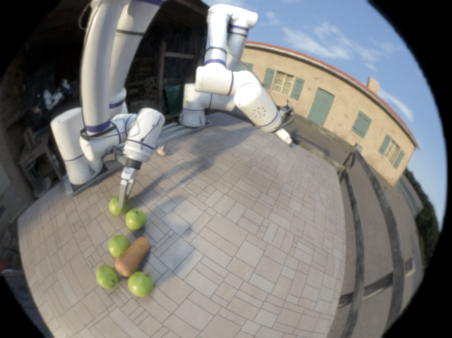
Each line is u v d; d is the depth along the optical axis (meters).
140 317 0.209
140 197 0.506
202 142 0.884
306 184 0.733
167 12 1.112
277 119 0.436
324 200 0.652
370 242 1.301
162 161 0.687
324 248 0.429
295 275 0.352
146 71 2.486
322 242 0.452
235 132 1.086
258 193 0.622
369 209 1.965
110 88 0.372
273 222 0.513
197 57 1.955
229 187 0.624
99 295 0.213
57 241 0.264
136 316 0.208
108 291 0.234
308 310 0.246
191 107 0.889
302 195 0.656
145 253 0.333
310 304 0.262
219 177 0.663
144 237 0.395
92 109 0.271
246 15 0.413
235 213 0.525
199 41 1.744
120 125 0.413
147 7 0.167
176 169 0.659
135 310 0.221
